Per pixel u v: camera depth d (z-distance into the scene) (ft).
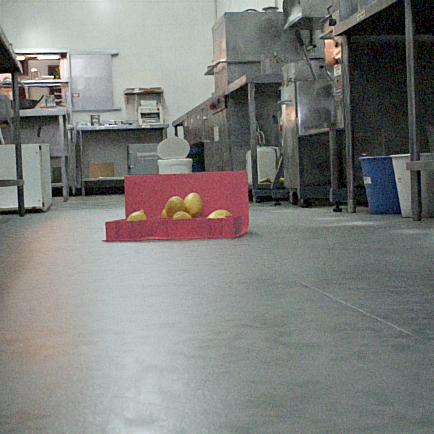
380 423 2.114
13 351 3.210
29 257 7.175
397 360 2.792
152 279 5.275
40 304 4.407
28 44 33.911
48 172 19.017
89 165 33.071
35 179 17.476
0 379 2.762
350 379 2.567
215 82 22.461
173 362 2.904
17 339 3.452
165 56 34.890
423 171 10.174
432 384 2.468
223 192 9.247
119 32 34.523
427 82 12.706
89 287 5.015
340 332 3.311
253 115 18.067
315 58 16.220
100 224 11.895
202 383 2.595
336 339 3.178
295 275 5.170
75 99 34.205
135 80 34.714
